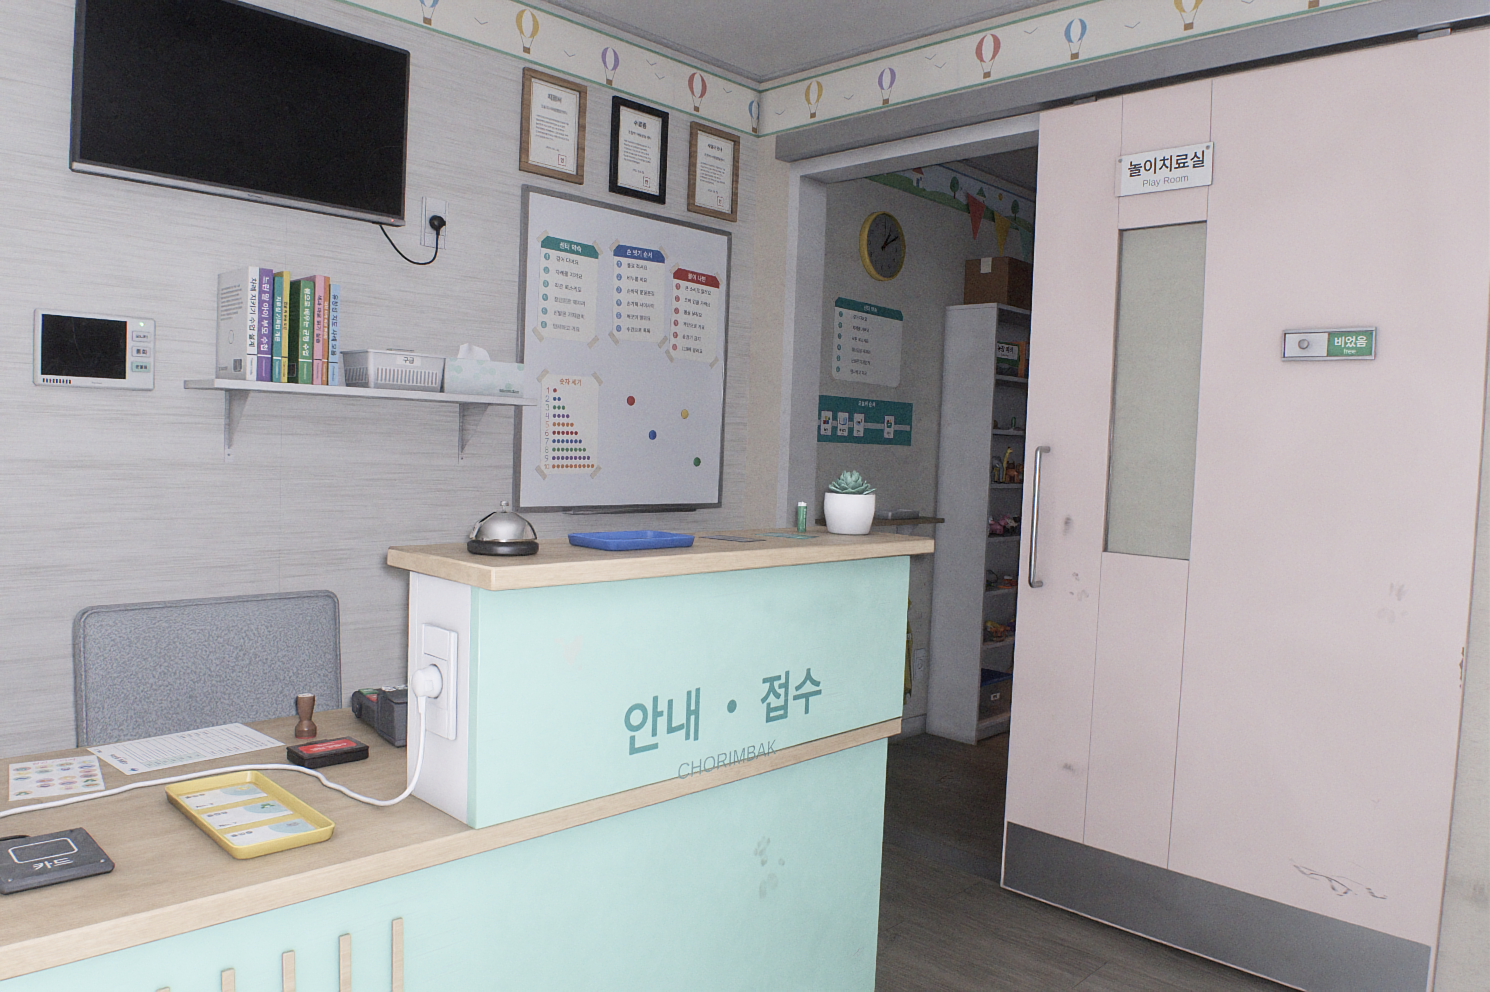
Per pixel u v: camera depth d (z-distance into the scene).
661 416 3.243
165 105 2.130
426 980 1.149
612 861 1.332
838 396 3.861
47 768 1.280
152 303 2.205
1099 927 2.604
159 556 2.248
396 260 2.601
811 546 1.484
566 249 2.949
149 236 2.191
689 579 1.371
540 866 1.252
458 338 2.740
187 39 2.150
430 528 2.717
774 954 1.572
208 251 2.280
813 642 1.559
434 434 2.708
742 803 1.500
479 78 2.731
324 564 2.518
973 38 2.898
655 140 3.154
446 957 1.165
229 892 0.971
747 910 1.522
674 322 3.255
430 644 1.209
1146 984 2.318
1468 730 2.088
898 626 1.711
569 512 2.970
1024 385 4.540
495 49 2.757
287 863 1.043
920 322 4.205
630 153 3.090
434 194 2.662
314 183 2.369
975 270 4.303
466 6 2.687
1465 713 2.092
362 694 1.577
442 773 1.211
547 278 2.910
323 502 2.507
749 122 3.450
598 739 1.279
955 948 2.475
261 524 2.404
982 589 4.196
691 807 1.427
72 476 2.116
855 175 3.319
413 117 2.606
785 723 1.525
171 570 2.267
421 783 1.246
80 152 2.024
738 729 1.455
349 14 2.468
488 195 2.775
